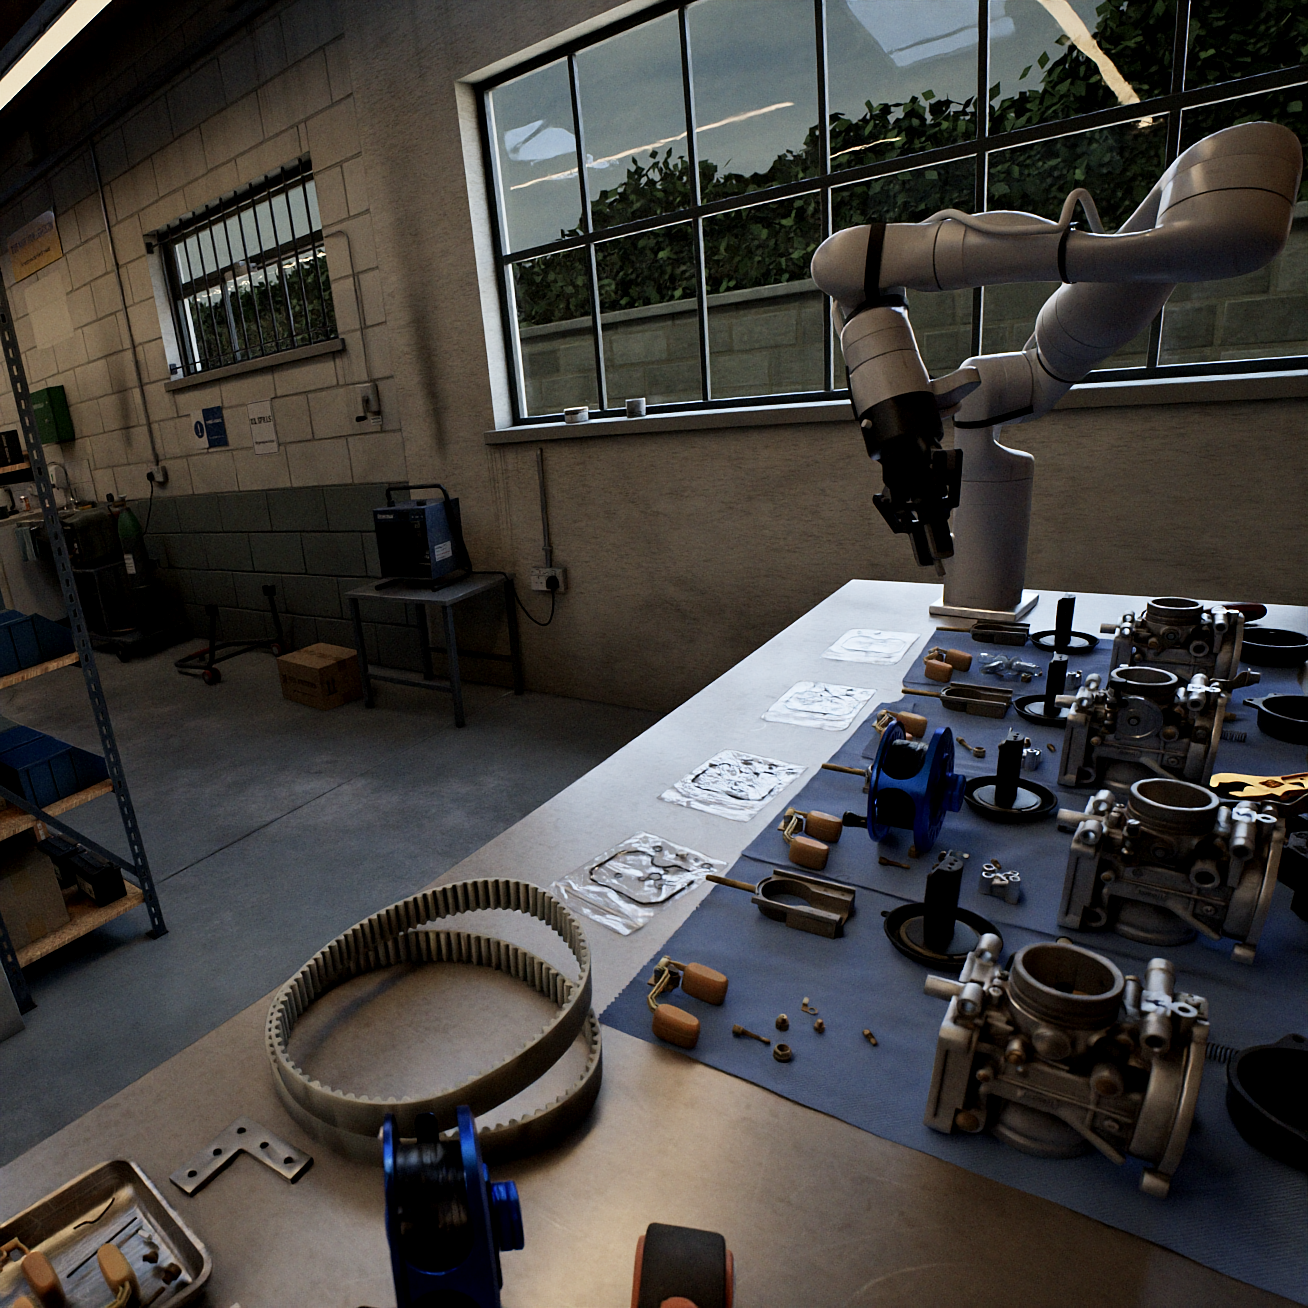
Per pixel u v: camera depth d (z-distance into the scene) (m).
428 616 3.987
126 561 5.238
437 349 3.415
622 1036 0.536
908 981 0.526
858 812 0.720
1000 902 0.577
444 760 3.169
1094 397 1.933
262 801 3.103
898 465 0.862
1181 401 1.811
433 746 3.306
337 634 4.520
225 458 4.704
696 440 2.772
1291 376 1.656
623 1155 0.452
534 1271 0.399
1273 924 0.499
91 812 3.261
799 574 2.673
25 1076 1.920
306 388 4.049
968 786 0.715
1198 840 0.477
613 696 3.380
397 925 0.632
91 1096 1.829
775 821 0.734
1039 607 1.108
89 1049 1.978
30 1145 1.716
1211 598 1.908
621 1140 0.461
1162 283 0.747
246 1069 0.568
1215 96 1.673
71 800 2.176
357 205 3.440
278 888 2.526
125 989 2.179
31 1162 0.517
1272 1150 0.361
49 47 2.961
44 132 4.895
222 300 4.296
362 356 3.721
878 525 2.444
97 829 3.110
